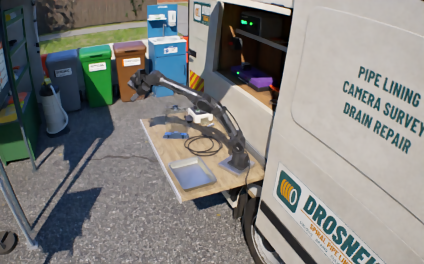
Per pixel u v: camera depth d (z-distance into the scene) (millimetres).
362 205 883
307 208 1184
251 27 1784
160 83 1410
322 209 1090
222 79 1876
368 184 857
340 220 994
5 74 2172
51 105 3279
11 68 2416
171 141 1776
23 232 1828
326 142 1031
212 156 1646
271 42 1599
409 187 699
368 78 820
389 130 764
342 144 957
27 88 4039
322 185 1077
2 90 2052
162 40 4527
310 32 1035
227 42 1963
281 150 1312
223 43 1955
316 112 1067
